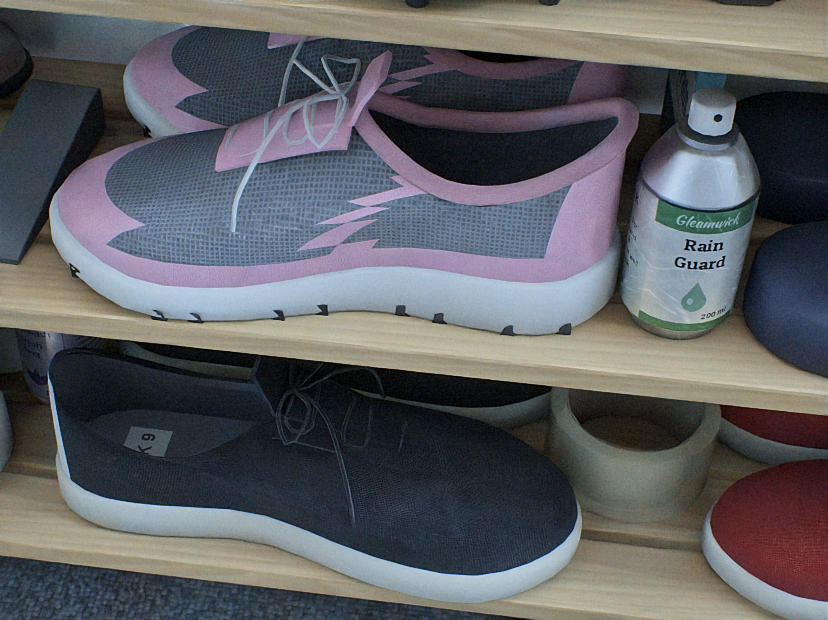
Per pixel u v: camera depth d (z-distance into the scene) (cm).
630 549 79.5
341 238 64.4
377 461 74.8
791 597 74.9
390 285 66.5
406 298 66.9
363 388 84.8
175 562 78.0
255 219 64.0
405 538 74.0
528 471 77.1
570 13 55.4
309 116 64.2
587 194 62.5
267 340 66.6
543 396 84.9
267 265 65.1
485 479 76.0
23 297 67.9
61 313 67.2
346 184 63.6
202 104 73.5
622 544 79.8
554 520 75.5
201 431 81.5
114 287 66.1
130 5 56.2
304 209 63.6
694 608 76.6
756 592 75.6
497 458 77.5
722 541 76.4
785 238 68.1
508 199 62.4
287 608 92.5
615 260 66.4
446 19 54.9
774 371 65.6
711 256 63.0
